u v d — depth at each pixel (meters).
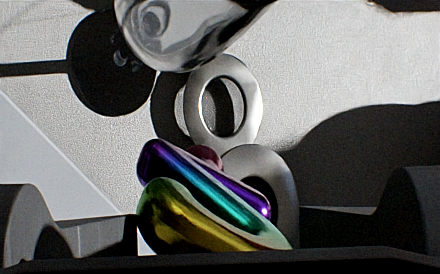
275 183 0.450
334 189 0.482
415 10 0.526
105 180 0.415
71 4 0.416
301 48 0.481
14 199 0.090
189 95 0.430
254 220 0.173
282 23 0.476
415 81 0.520
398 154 0.507
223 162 0.436
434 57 0.529
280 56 0.473
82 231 0.119
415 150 0.514
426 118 0.521
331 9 0.494
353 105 0.495
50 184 0.366
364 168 0.494
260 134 0.461
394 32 0.516
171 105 0.437
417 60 0.522
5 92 0.396
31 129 0.365
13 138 0.361
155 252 0.152
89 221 0.130
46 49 0.408
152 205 0.153
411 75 0.519
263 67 0.467
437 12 0.535
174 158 0.192
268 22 0.472
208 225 0.147
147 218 0.153
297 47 0.479
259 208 0.201
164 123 0.434
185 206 0.150
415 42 0.523
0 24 0.398
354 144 0.492
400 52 0.516
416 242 0.090
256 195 0.203
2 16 0.399
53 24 0.411
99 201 0.376
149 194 0.156
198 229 0.146
